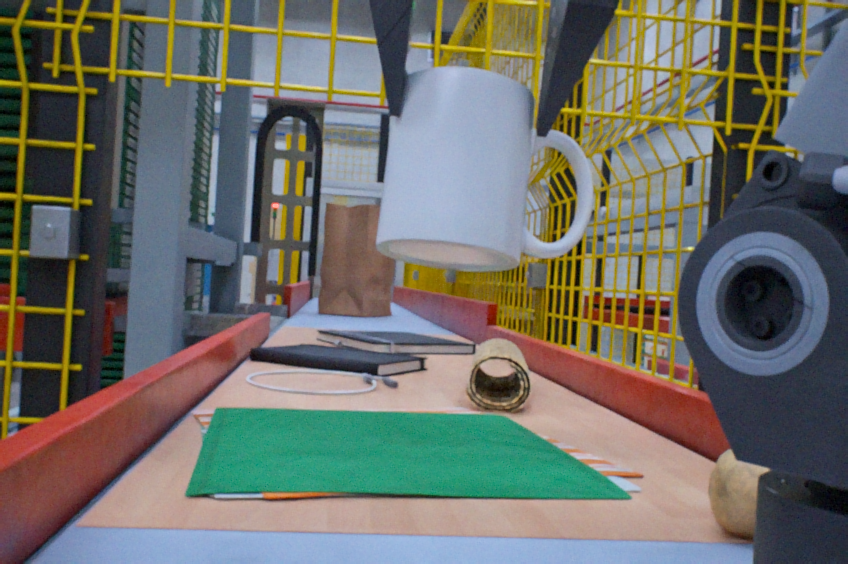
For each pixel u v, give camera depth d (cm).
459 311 191.7
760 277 21.0
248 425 61.1
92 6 70.3
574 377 98.1
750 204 21.9
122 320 166.7
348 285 243.5
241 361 108.0
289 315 219.6
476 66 234.9
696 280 21.6
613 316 106.8
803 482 21.9
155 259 135.0
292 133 384.8
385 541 37.7
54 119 70.0
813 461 18.6
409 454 54.5
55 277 70.1
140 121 134.7
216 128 1945.6
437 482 47.3
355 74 1995.7
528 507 44.7
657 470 56.2
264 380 89.8
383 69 41.2
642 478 53.4
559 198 141.9
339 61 1991.1
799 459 18.9
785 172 20.9
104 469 44.2
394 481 47.0
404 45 40.4
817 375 18.6
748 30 77.2
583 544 39.0
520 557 36.6
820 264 18.7
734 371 20.4
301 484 45.0
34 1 134.1
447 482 47.5
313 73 1984.0
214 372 83.6
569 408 82.8
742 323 21.0
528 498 46.6
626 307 102.0
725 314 20.8
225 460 49.7
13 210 150.3
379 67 2002.4
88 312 70.4
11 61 150.3
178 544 35.5
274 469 48.1
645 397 75.6
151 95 134.8
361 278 241.1
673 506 46.8
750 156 76.3
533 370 118.1
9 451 32.8
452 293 254.2
